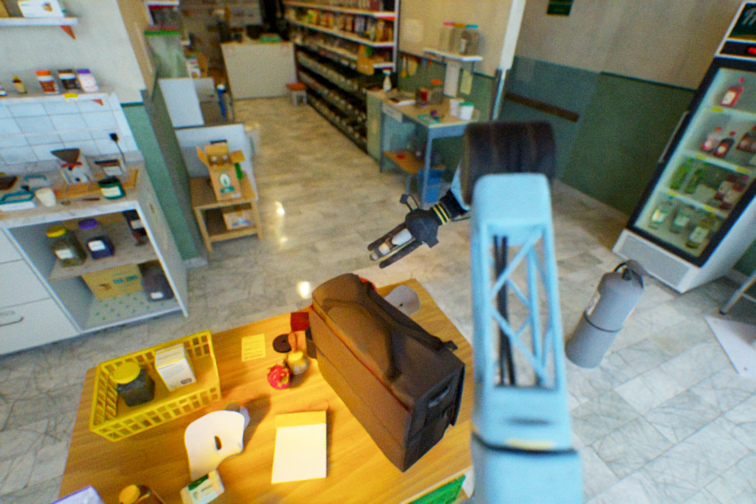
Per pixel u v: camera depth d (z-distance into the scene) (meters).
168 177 2.388
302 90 6.694
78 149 1.858
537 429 0.358
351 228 3.364
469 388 1.111
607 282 1.855
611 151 3.510
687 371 2.151
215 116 3.186
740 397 2.017
